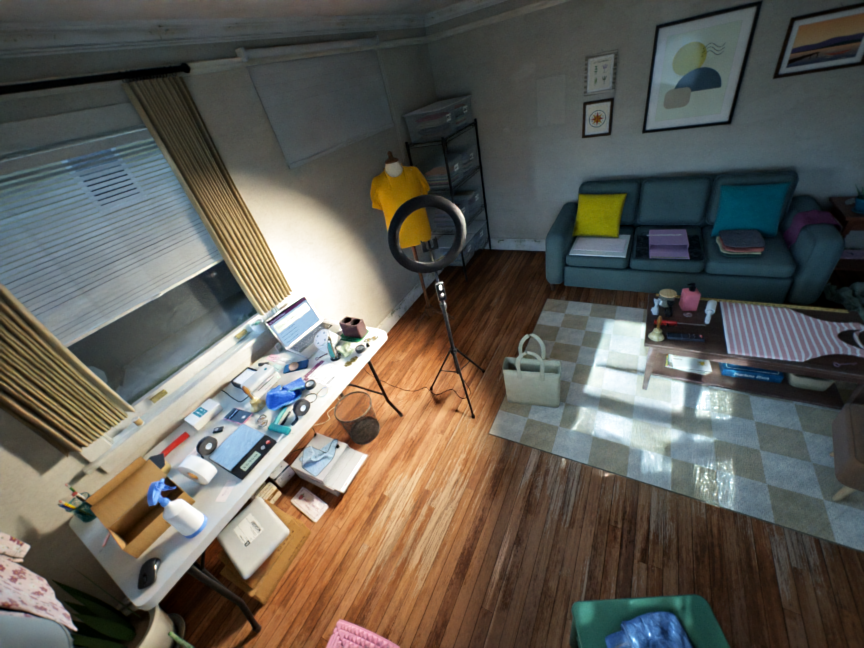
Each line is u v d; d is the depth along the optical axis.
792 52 2.387
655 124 2.955
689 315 2.160
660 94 2.828
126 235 1.591
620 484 1.867
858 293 2.517
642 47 2.722
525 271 3.827
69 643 0.638
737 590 1.444
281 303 2.336
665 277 2.812
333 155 2.579
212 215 1.830
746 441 1.908
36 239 1.341
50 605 0.933
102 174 1.480
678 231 2.891
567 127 3.275
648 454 1.958
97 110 1.450
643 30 2.665
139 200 1.606
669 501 1.755
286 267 2.354
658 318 2.002
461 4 3.052
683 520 1.679
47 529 1.496
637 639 1.048
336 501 2.115
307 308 2.333
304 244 2.457
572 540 1.705
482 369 2.702
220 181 1.850
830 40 2.285
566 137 3.327
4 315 1.264
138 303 1.646
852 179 2.613
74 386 1.450
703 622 1.073
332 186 2.609
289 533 1.834
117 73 1.451
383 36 2.871
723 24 2.457
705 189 2.823
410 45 3.187
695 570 1.522
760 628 1.345
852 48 2.263
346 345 2.128
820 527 1.549
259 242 2.088
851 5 2.165
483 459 2.142
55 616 0.904
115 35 1.467
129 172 1.556
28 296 1.351
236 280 2.015
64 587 1.432
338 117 2.550
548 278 3.305
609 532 1.700
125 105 1.524
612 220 3.082
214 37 1.794
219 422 1.813
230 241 1.920
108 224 1.516
